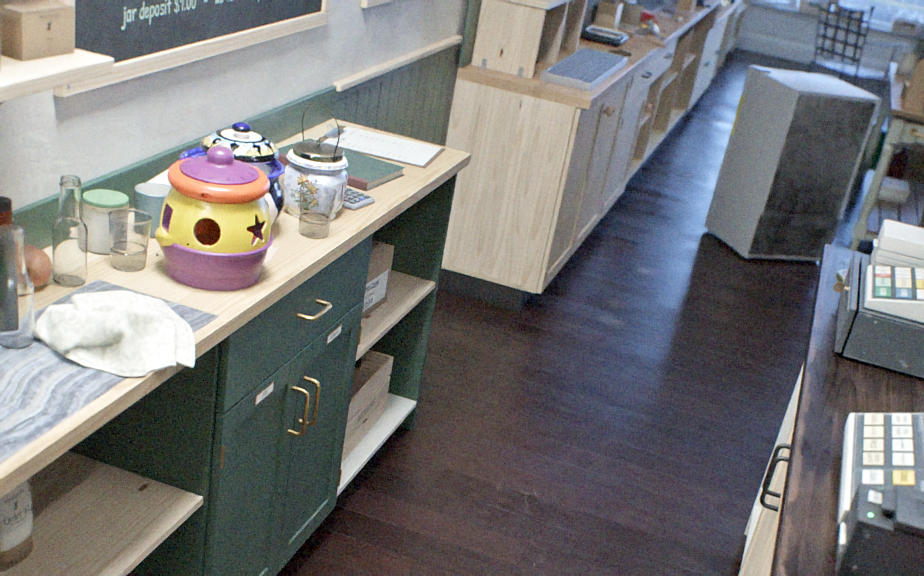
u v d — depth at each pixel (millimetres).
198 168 2134
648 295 5192
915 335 2332
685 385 4409
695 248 5891
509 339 4523
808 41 11676
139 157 2502
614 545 3358
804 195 5739
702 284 5434
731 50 11609
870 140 6942
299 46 3095
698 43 8015
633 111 5734
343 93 3440
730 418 4219
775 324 5128
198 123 2702
